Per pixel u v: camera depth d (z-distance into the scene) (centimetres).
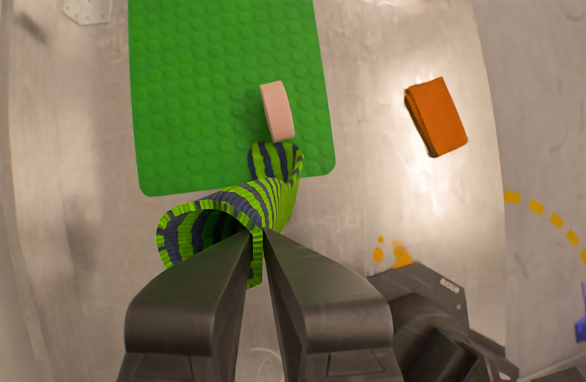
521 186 140.9
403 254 45.4
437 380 31.6
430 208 45.5
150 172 42.9
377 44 44.7
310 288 8.1
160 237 14.5
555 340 144.3
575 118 142.6
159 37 42.6
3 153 32.3
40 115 38.6
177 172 43.2
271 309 44.5
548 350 144.1
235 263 9.8
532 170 141.1
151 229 43.3
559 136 142.0
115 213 43.0
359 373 6.4
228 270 9.2
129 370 6.1
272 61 43.6
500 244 46.4
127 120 42.9
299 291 7.9
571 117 142.4
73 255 42.7
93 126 42.6
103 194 42.9
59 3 41.8
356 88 44.6
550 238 142.5
